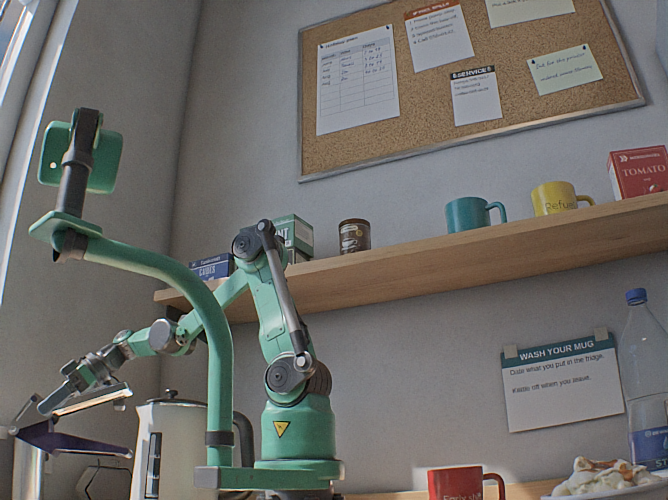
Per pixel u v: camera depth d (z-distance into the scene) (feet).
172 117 5.183
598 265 3.306
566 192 3.093
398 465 3.395
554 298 3.359
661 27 3.234
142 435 2.918
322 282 3.434
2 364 3.045
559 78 3.805
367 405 3.623
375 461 3.465
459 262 3.196
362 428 3.580
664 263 3.123
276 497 2.112
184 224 4.849
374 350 3.740
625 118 3.536
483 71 4.091
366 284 3.486
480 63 4.135
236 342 4.207
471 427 3.297
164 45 5.223
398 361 3.644
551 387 3.161
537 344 3.307
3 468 2.858
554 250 3.072
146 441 2.873
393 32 4.600
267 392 2.358
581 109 3.661
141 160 4.667
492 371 3.367
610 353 3.077
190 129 5.258
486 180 3.827
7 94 3.718
